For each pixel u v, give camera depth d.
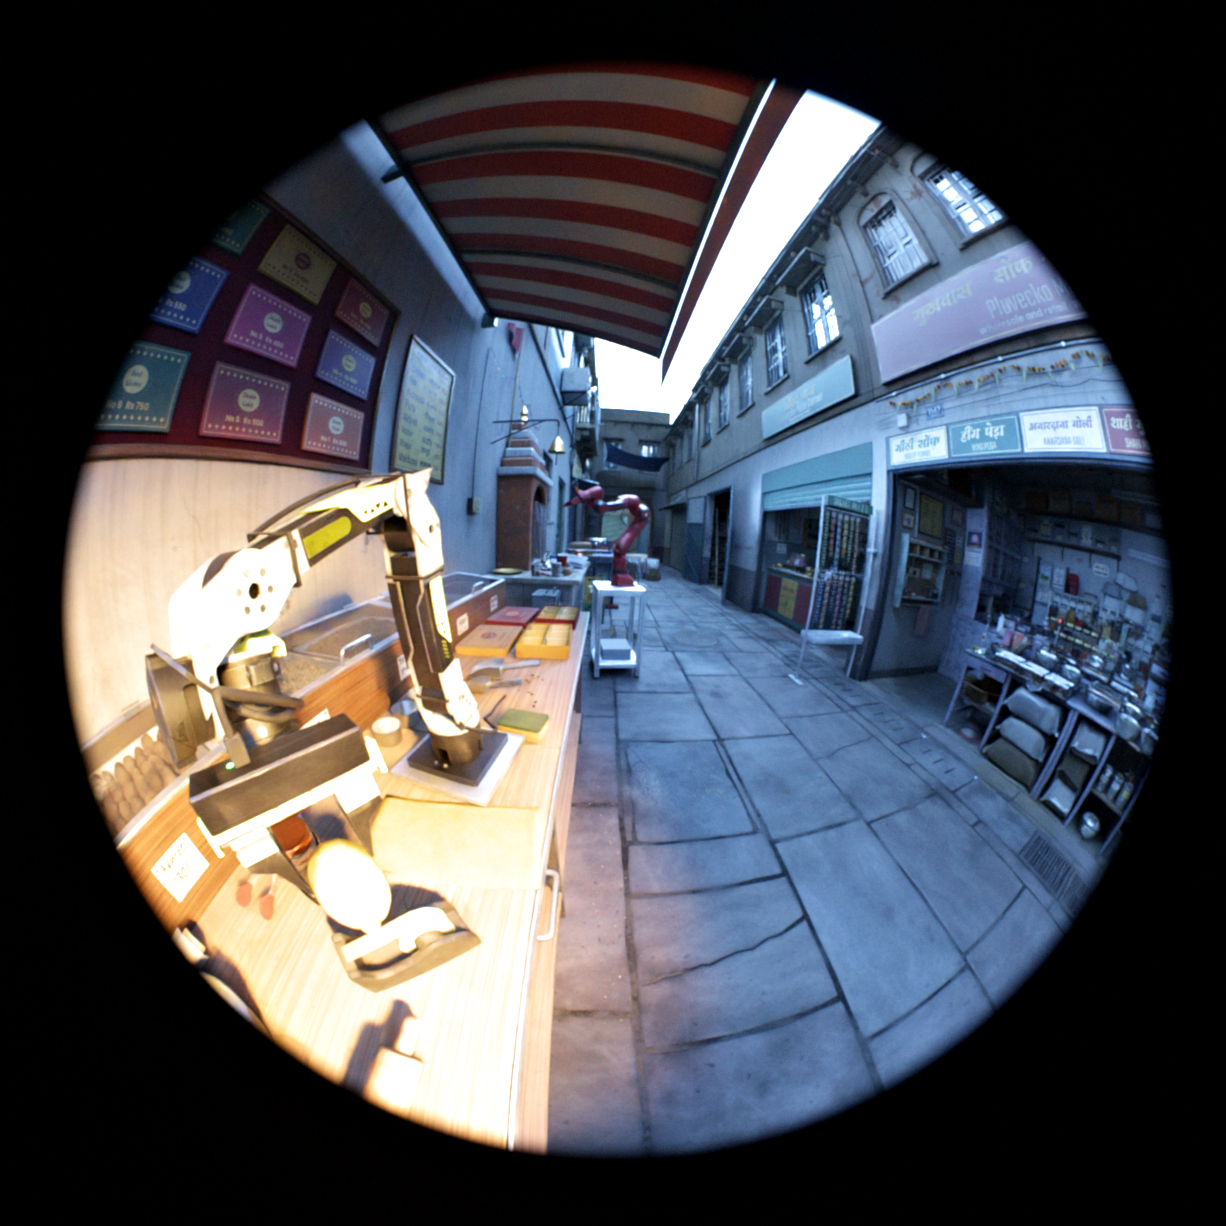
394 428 0.907
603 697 2.378
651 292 0.917
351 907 0.117
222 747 0.181
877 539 2.439
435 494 1.338
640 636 2.658
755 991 0.443
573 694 0.812
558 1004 0.434
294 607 0.585
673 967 0.578
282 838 0.163
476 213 0.493
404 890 0.240
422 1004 0.105
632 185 0.370
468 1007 0.120
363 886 0.138
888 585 2.417
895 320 1.408
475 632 1.138
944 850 0.711
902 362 1.556
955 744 1.442
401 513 0.295
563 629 1.260
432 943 0.161
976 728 1.497
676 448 11.685
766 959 0.553
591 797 1.383
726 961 0.577
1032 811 0.539
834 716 2.083
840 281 1.895
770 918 0.714
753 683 2.693
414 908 0.191
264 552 0.129
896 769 1.383
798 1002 0.356
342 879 0.129
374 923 0.120
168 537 0.179
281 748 0.105
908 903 0.557
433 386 1.086
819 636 2.780
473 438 1.655
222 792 0.058
